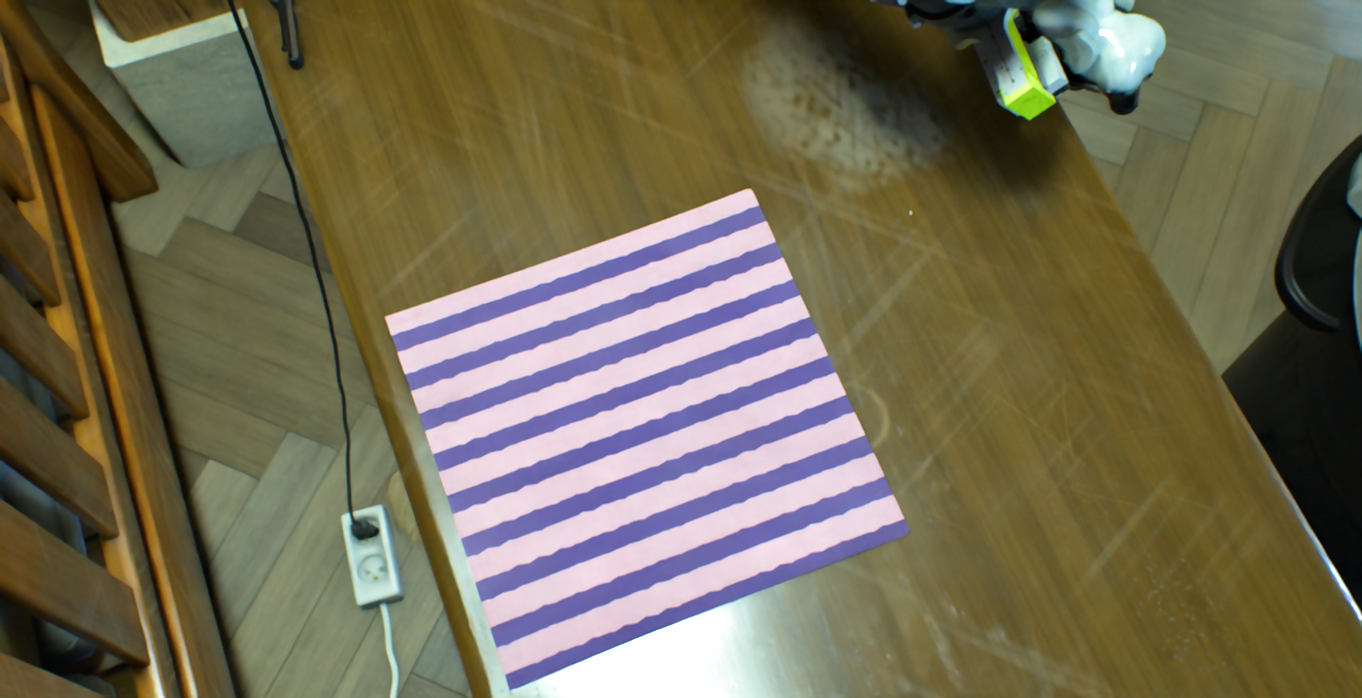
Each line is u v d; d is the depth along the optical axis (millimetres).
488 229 995
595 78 1043
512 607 889
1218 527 907
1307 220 1176
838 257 984
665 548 903
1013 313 966
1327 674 870
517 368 953
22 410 1102
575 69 1046
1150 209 1859
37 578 995
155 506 1419
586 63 1048
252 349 1793
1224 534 905
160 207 1873
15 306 1189
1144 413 937
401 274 982
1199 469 922
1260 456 927
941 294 972
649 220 997
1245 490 916
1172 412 937
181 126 1801
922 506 913
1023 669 873
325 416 1757
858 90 1036
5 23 1495
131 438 1432
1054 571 896
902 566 898
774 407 940
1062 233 989
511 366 953
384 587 1632
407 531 1698
